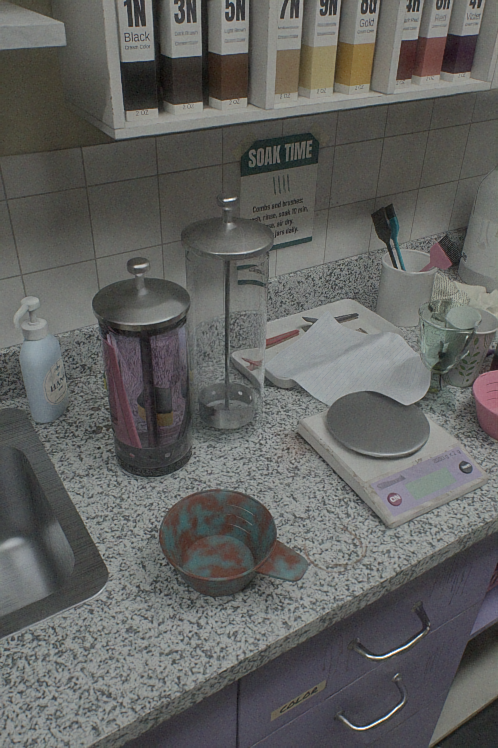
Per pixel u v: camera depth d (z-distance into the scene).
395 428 0.871
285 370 1.038
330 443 0.865
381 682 0.951
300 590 0.709
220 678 0.637
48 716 0.592
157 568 0.729
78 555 0.738
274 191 1.054
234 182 1.009
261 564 0.666
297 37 0.784
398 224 1.158
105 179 0.896
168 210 0.972
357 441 0.847
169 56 0.726
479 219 1.247
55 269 0.924
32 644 0.650
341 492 0.832
